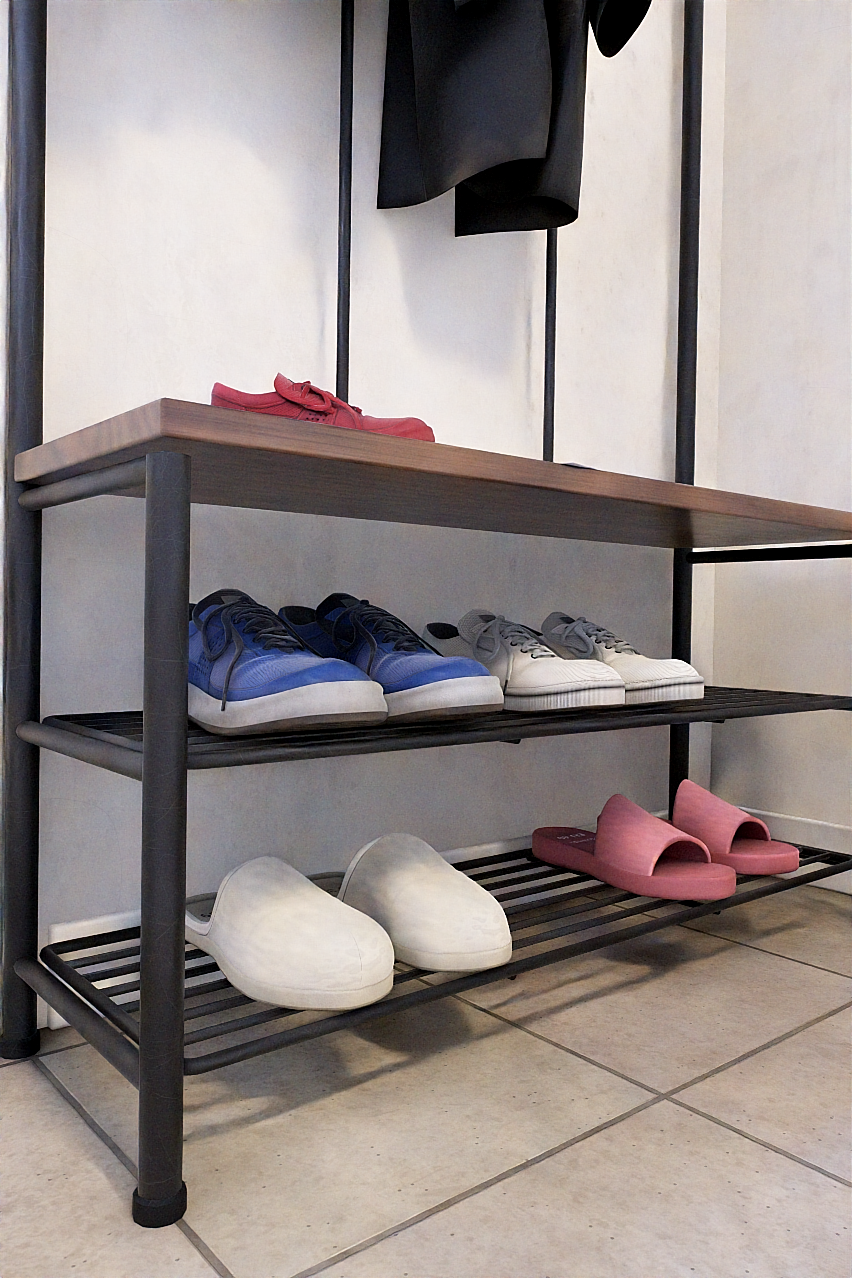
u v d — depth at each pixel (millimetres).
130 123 820
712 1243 529
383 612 789
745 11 1343
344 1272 501
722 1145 629
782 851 1003
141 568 835
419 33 919
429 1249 520
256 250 900
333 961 629
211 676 680
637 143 1249
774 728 1306
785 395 1295
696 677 868
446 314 1049
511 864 1112
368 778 995
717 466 1375
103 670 816
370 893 774
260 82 898
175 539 534
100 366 809
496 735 710
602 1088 703
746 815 1041
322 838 961
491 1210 556
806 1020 829
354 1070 724
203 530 872
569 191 947
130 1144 619
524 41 879
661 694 862
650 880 906
